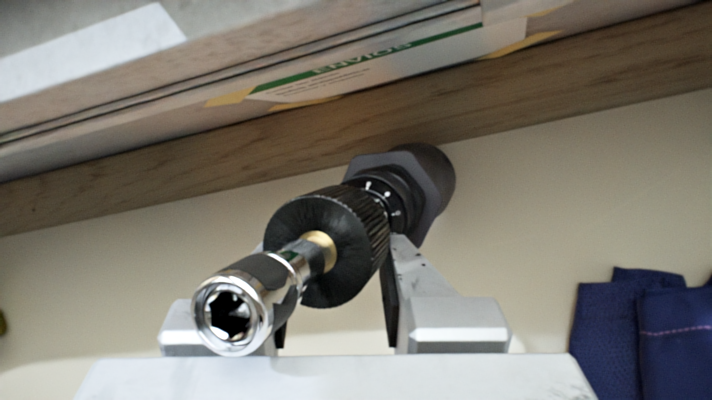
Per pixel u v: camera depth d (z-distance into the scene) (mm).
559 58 259
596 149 258
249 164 320
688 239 251
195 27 131
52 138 201
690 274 253
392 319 112
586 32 254
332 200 103
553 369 79
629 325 258
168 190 341
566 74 259
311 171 308
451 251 288
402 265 118
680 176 249
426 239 291
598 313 259
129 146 328
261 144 316
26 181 378
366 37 155
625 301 255
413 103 284
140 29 136
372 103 291
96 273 368
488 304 96
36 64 148
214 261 336
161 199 344
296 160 310
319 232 105
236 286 68
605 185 259
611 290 255
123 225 355
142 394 75
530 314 279
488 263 282
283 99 258
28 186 378
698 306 237
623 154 255
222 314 74
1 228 392
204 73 169
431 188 174
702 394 233
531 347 281
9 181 385
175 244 344
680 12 241
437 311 94
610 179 258
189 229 339
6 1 149
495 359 81
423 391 75
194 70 162
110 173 354
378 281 303
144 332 362
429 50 209
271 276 73
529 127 267
